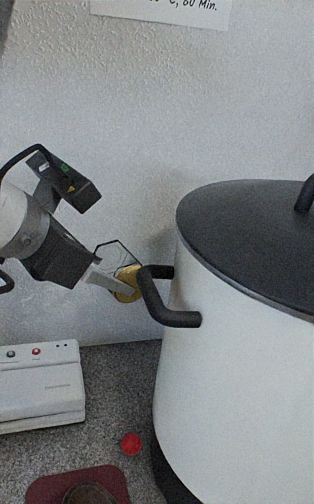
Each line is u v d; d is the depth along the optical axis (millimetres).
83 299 785
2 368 682
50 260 407
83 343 847
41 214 418
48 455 626
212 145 681
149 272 441
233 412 391
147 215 721
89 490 476
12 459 614
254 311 331
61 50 547
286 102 674
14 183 628
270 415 366
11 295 737
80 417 669
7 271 708
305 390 337
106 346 857
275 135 702
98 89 586
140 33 561
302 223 377
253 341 343
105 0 528
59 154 622
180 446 482
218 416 407
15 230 393
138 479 607
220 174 715
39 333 802
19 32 524
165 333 499
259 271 328
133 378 785
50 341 751
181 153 674
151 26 560
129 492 588
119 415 705
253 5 580
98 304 801
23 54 538
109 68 575
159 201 712
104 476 602
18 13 513
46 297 759
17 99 566
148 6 545
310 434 359
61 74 563
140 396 747
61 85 571
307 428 356
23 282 729
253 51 615
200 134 665
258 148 707
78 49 552
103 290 786
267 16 593
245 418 384
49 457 623
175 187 706
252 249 349
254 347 345
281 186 475
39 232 418
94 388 753
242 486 428
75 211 680
